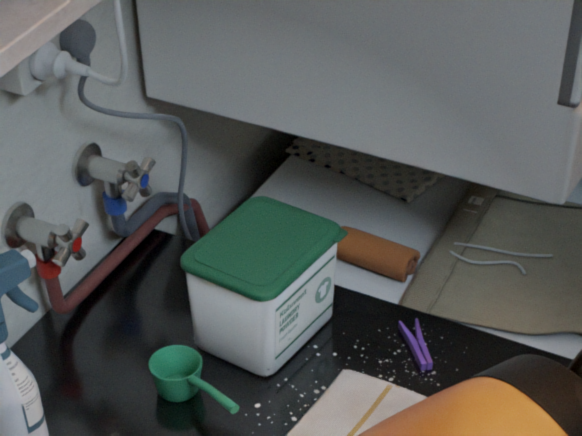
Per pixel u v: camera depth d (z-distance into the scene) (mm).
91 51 1220
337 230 1287
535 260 1487
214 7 1279
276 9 1240
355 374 1308
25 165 1291
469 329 1353
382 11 1176
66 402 1320
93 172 1371
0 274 1116
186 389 1290
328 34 1228
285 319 1280
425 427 416
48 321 1414
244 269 1252
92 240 1461
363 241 1493
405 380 1305
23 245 1342
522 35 1115
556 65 1118
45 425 1246
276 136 1792
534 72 1135
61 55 1168
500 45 1134
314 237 1280
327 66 1255
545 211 1550
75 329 1401
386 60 1213
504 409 405
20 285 1366
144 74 1397
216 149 1646
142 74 1421
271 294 1226
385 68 1220
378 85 1238
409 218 1580
